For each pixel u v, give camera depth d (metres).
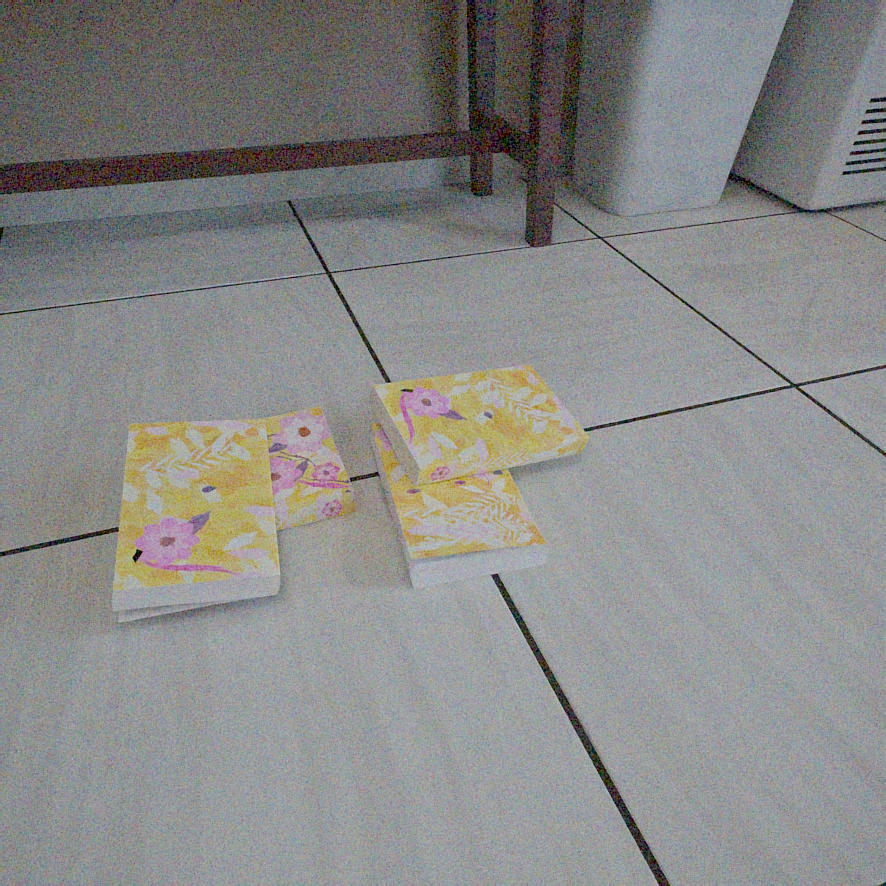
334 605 0.637
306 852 0.479
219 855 0.476
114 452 0.794
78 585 0.648
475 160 1.395
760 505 0.753
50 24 1.117
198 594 0.595
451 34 1.321
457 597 0.648
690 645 0.614
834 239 1.313
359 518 0.723
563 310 1.076
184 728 0.544
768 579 0.674
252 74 1.251
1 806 0.498
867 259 1.248
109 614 0.624
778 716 0.565
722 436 0.844
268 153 1.137
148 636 0.608
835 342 1.023
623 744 0.543
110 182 1.086
